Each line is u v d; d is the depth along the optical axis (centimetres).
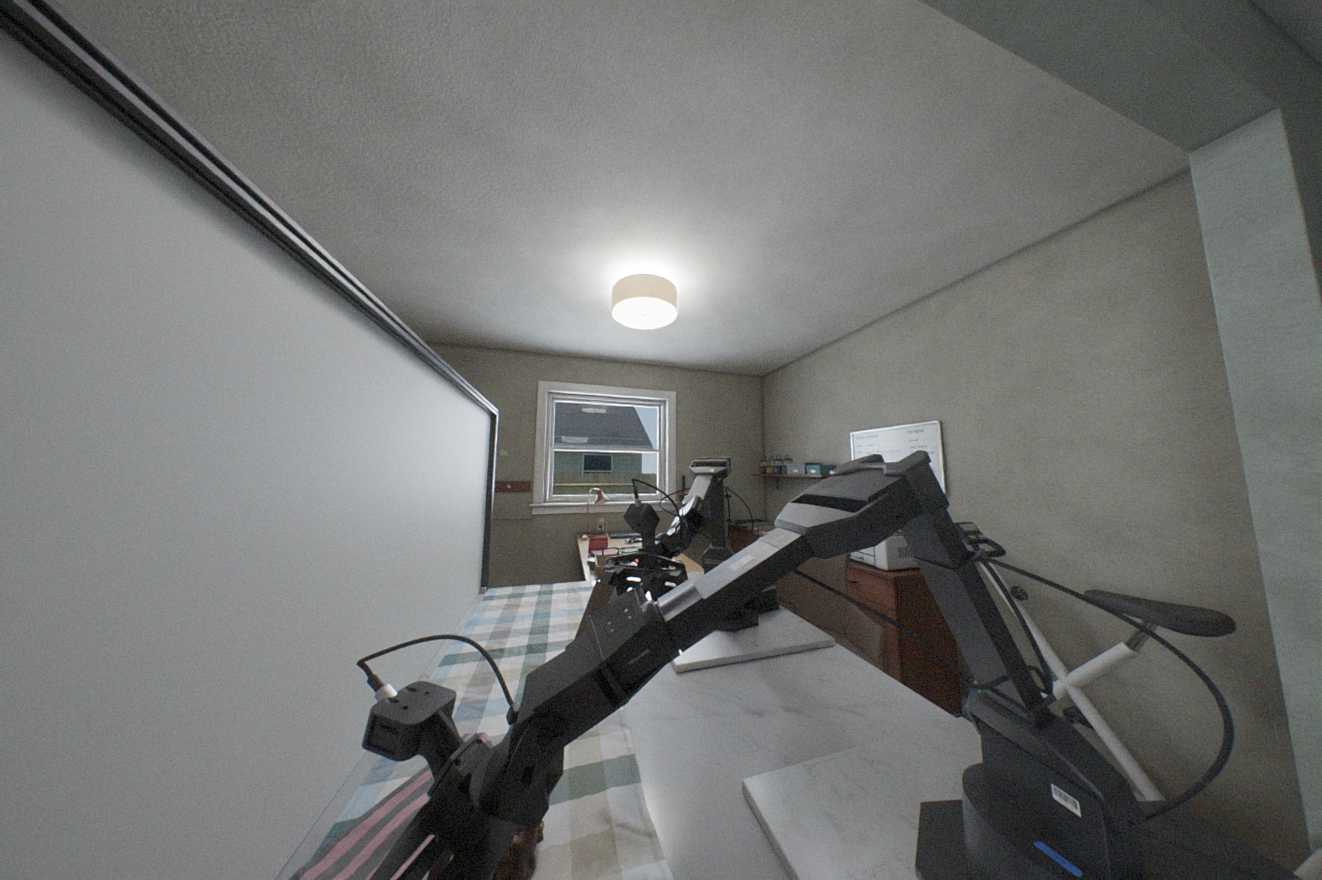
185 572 24.3
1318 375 71.7
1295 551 73.3
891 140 111.1
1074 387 146.3
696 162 119.4
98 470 19.6
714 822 38.8
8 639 16.6
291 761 34.6
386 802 40.7
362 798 41.4
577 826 38.2
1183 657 24.3
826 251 166.6
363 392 44.6
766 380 371.8
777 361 329.7
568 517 304.4
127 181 20.4
